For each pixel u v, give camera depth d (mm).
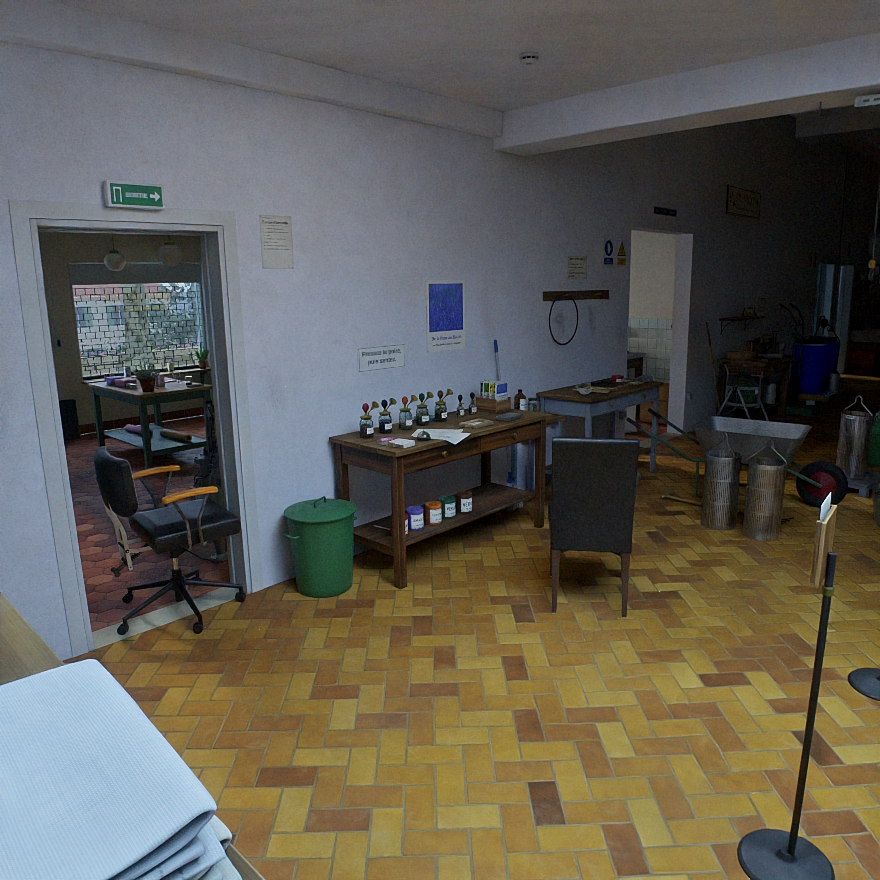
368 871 2075
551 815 2292
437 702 2952
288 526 3970
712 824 2226
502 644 3428
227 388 3791
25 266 2958
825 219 11084
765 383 8880
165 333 9386
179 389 6964
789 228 9867
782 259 9811
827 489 5290
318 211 4029
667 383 8785
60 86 2954
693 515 5264
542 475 4980
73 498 5964
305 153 3910
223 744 2684
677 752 2590
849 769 2454
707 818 2255
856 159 12020
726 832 2189
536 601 3887
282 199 3845
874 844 2106
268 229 3806
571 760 2564
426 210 4650
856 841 2122
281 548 4169
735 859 2080
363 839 2203
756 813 2266
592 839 2183
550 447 6115
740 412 8430
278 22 3151
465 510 4631
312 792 2421
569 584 4099
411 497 4926
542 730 2749
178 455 7479
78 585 3318
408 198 4519
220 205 3584
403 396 4734
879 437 6444
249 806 2352
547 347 5876
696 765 2514
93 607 3877
